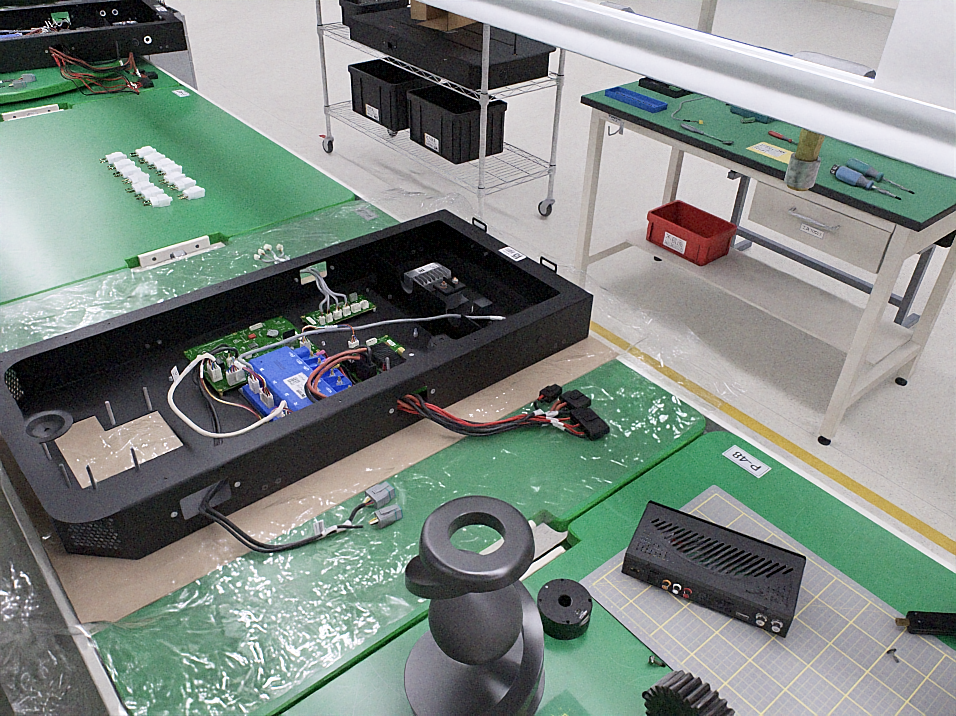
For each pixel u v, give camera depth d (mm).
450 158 3577
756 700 934
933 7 498
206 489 1178
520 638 939
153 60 4398
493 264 1679
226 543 1100
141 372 1400
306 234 1845
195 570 1061
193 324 1473
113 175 2078
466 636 790
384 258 1700
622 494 1202
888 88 537
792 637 1005
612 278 3308
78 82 2584
